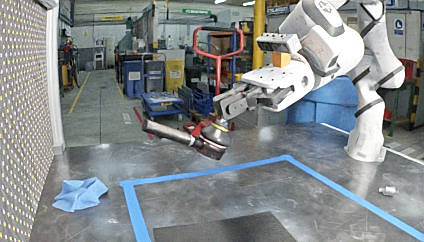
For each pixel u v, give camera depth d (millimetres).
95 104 5035
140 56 6201
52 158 854
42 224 498
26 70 585
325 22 479
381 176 770
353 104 1398
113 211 600
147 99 4006
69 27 11326
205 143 419
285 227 561
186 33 14393
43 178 681
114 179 760
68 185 638
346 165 875
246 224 574
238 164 902
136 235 521
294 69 438
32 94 647
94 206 610
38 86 721
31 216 494
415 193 632
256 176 816
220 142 417
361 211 592
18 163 475
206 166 883
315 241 503
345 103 1392
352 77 933
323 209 622
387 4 3800
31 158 585
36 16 654
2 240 300
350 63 495
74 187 633
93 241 480
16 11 463
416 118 3657
